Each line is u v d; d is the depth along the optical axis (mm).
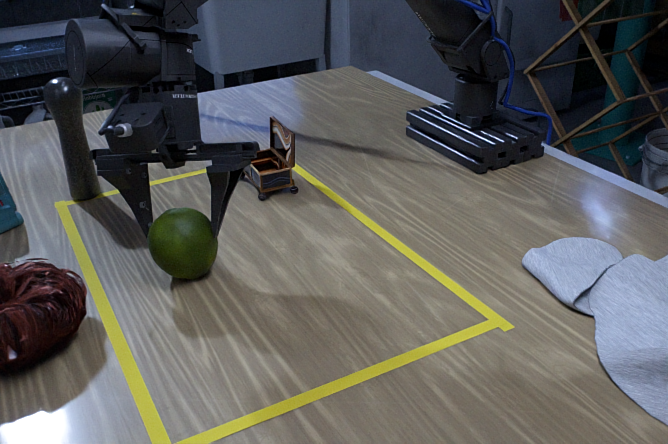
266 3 2717
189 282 687
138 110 584
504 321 614
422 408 521
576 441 487
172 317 635
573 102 3918
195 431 506
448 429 501
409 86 1267
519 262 703
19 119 3047
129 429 509
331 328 613
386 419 511
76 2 2965
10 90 2645
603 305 625
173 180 911
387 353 580
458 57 891
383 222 789
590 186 859
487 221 784
